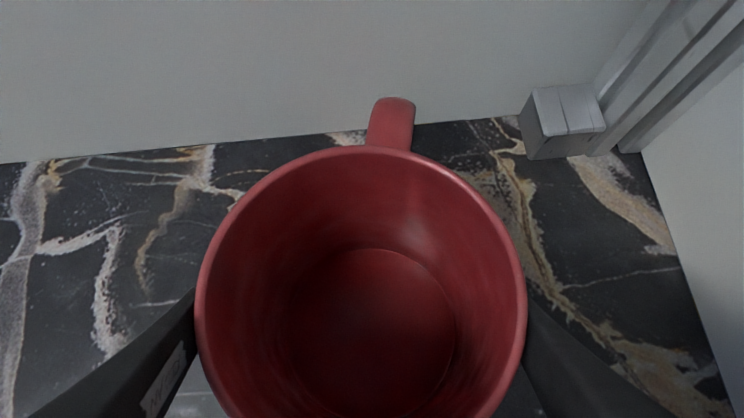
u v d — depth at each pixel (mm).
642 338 195
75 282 204
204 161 226
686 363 192
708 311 193
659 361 192
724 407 186
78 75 172
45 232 213
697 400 187
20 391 188
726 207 178
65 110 191
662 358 192
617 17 175
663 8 160
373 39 171
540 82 211
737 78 166
